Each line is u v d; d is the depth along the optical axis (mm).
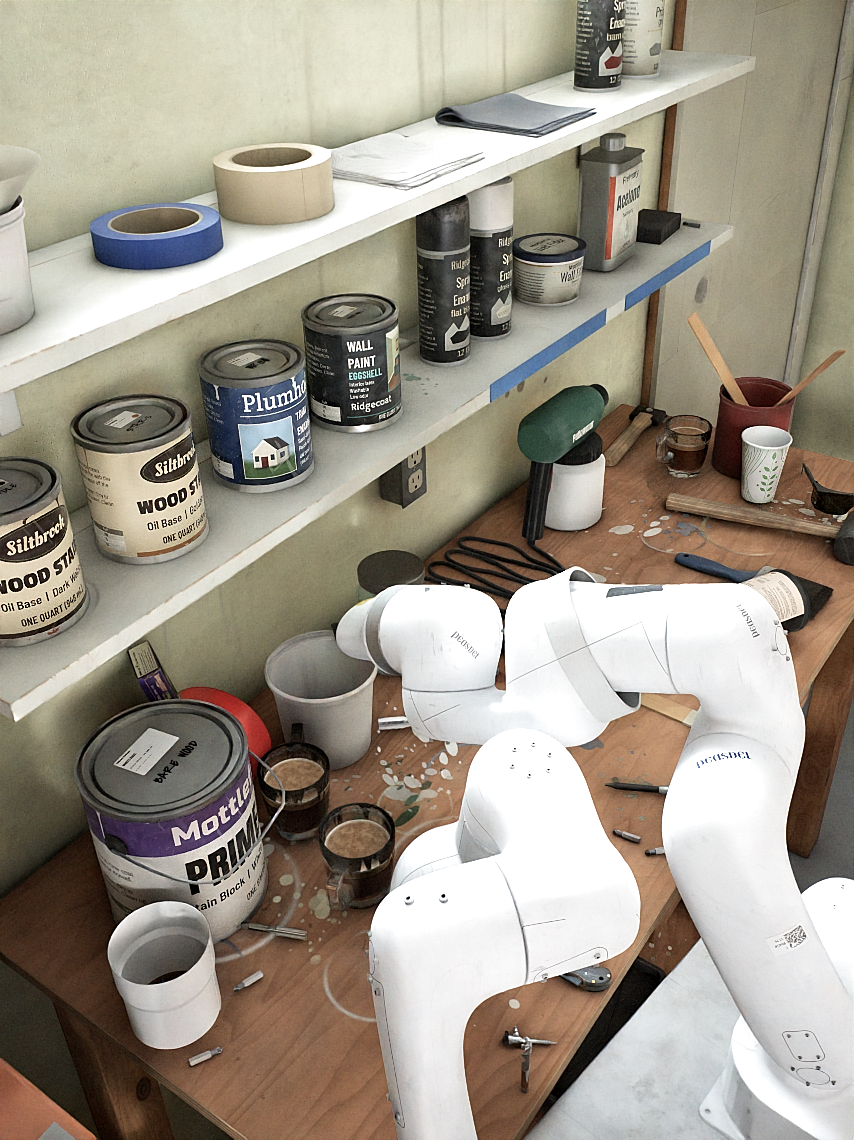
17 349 791
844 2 2444
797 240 2688
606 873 682
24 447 1045
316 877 1197
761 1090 949
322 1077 1004
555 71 1614
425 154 1212
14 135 939
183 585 997
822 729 2118
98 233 937
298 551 1455
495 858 698
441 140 1293
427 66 1367
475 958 653
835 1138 913
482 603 862
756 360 2712
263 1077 1006
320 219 1040
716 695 767
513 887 672
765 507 1817
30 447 1051
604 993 1068
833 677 2048
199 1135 1707
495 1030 1039
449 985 649
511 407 1818
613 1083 1037
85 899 1181
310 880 1194
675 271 1692
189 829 1036
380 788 1306
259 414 1088
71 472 1101
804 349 2977
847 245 2792
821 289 2882
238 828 1086
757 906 717
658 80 1561
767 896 714
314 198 1033
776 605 1460
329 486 1142
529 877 677
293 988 1082
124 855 1039
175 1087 1005
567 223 1783
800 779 2207
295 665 1363
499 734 769
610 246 1640
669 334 2196
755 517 1742
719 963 764
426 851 827
